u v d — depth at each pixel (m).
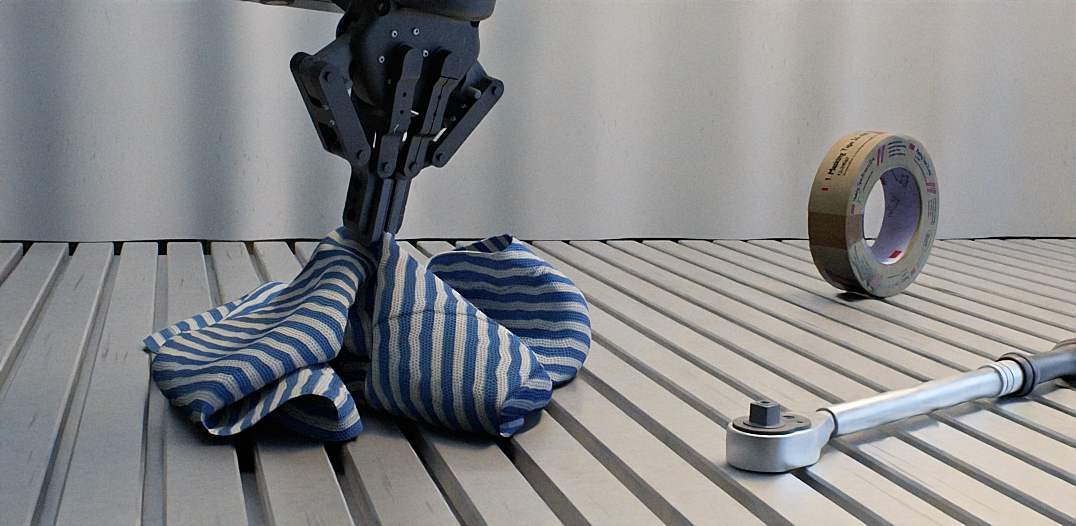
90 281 1.014
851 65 1.415
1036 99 1.504
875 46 1.430
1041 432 0.681
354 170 0.689
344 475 0.600
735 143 1.391
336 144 0.670
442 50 0.679
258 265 1.188
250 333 0.686
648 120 1.379
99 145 1.219
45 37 1.198
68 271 1.057
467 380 0.624
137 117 1.232
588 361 0.796
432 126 0.687
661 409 0.688
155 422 0.676
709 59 1.378
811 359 0.840
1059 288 1.155
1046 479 0.589
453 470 0.573
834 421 0.623
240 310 0.779
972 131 1.470
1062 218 1.529
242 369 0.615
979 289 1.135
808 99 1.414
